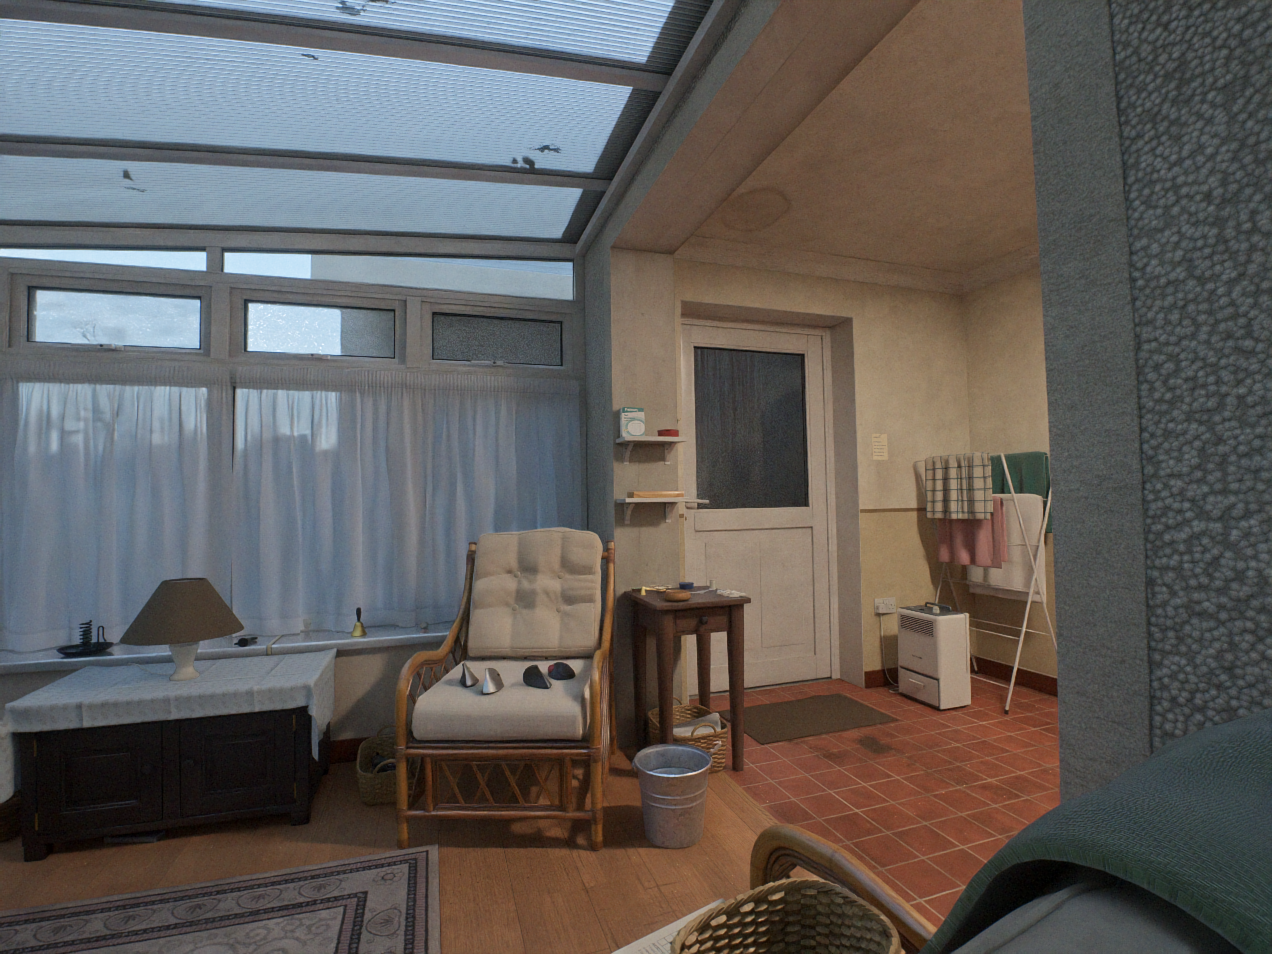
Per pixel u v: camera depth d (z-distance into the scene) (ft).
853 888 2.703
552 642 7.711
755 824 6.558
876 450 11.504
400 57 5.640
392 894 5.390
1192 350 2.067
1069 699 2.473
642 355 9.051
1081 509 2.431
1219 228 1.983
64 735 5.969
